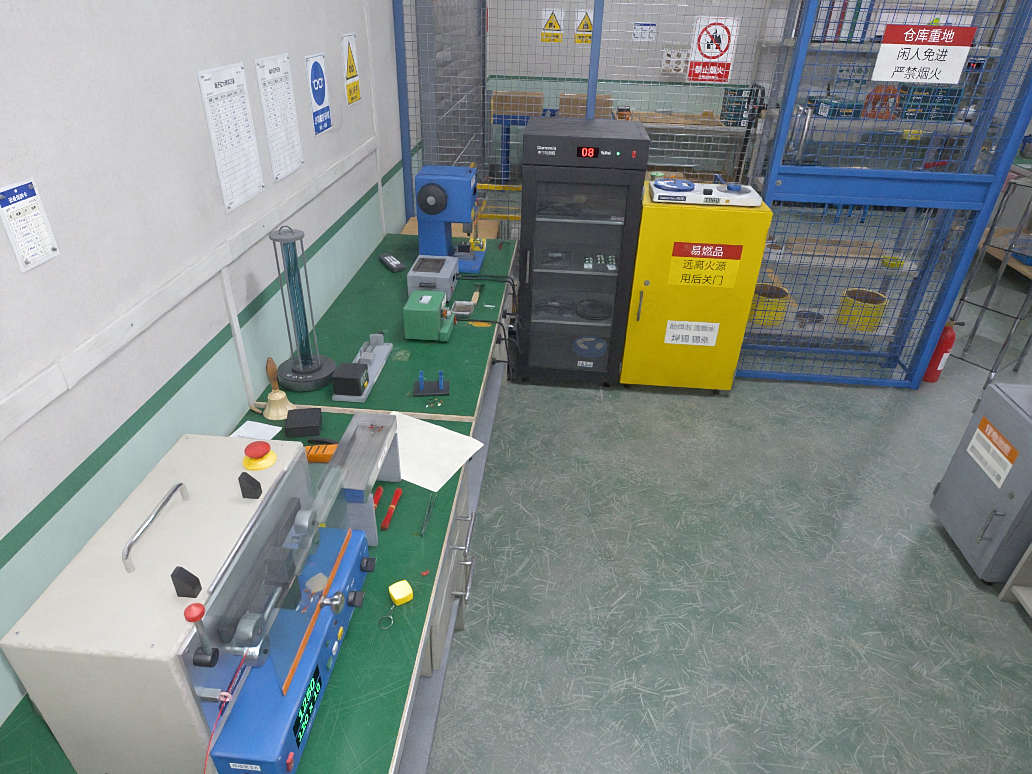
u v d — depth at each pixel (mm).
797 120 2775
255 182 1674
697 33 2829
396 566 1249
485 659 1937
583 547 2340
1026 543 2086
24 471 995
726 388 3188
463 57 4546
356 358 1911
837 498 2609
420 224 2524
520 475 2678
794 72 2621
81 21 1051
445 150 4022
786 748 1731
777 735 1761
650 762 1690
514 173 6931
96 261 1121
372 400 1748
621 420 3045
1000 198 5670
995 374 3524
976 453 2242
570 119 2984
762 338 3545
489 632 2019
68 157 1042
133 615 781
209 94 1433
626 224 2805
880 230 5701
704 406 3169
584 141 2642
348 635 1113
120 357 1200
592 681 1884
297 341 1740
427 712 1634
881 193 2848
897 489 2667
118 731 822
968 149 2730
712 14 6029
